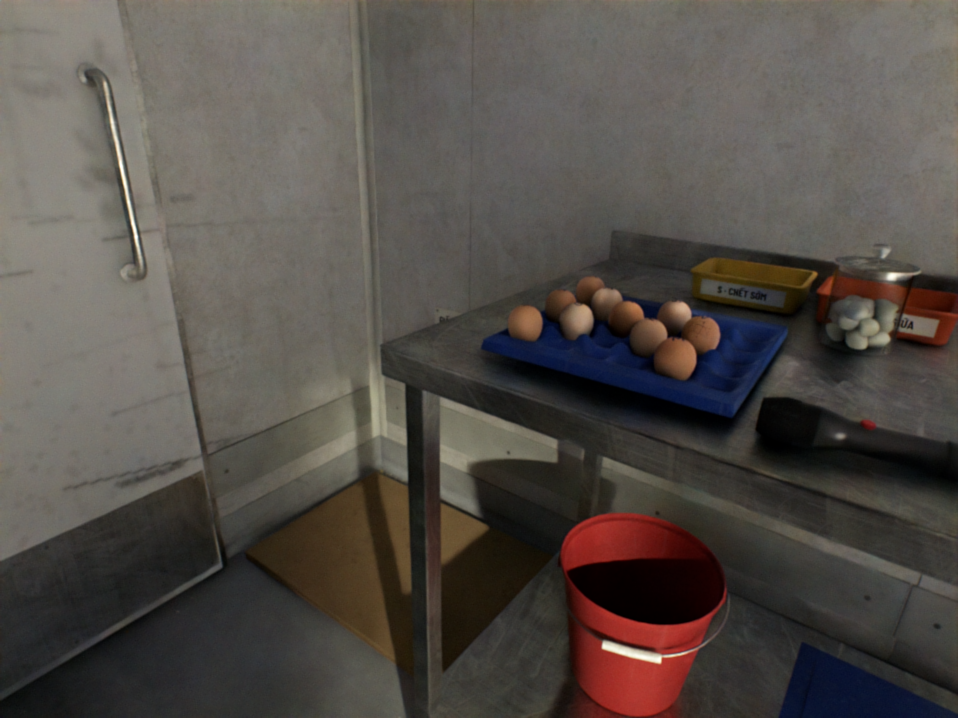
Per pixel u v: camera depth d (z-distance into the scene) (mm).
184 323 1437
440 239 1675
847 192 1059
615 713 1051
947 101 943
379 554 1670
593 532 1164
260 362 1639
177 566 1515
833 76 1022
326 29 1550
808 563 1294
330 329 1812
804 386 681
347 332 1871
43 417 1187
